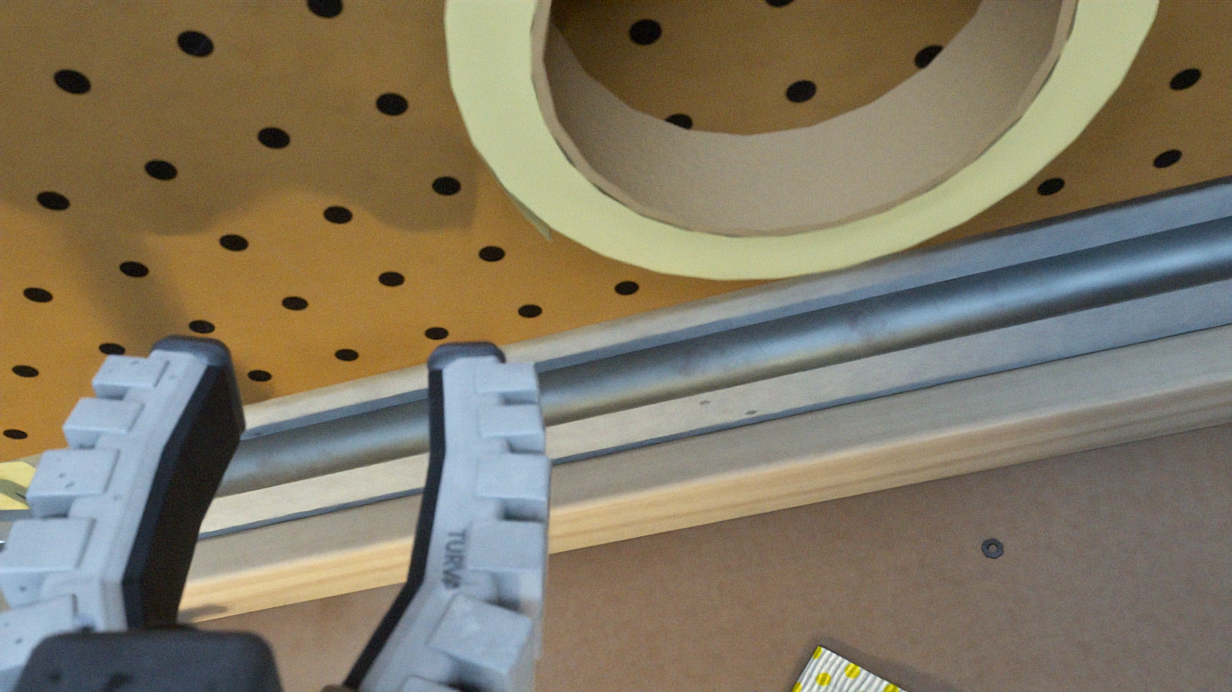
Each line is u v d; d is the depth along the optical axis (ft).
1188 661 1.099
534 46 0.502
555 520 1.263
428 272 0.825
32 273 0.784
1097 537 1.184
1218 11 0.669
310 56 0.636
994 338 1.138
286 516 1.357
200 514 0.595
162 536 0.528
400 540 1.286
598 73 0.668
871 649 1.192
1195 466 1.193
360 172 0.724
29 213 0.730
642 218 0.601
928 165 0.596
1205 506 1.169
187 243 0.771
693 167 0.636
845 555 1.253
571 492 1.253
